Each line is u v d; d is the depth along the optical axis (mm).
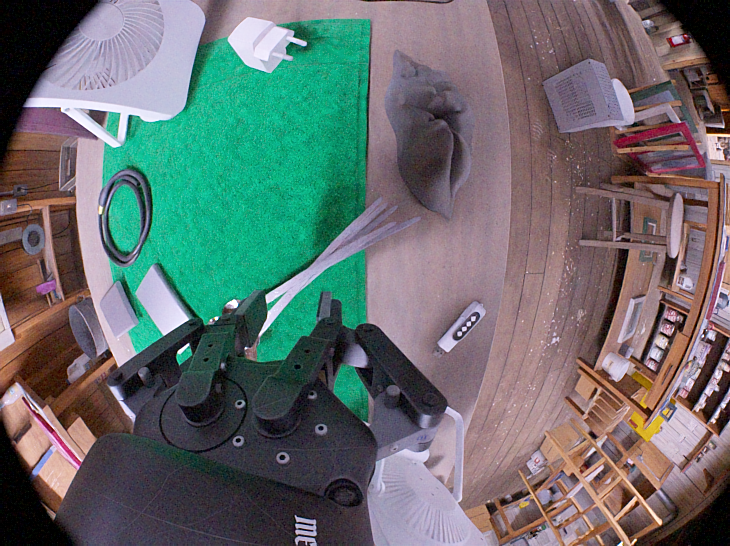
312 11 115
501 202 204
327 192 181
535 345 1278
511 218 988
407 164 166
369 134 172
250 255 189
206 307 199
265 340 218
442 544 107
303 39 126
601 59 627
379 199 183
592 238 1087
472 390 281
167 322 188
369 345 94
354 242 182
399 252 210
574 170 931
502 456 1770
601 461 1157
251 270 194
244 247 186
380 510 132
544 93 770
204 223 173
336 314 126
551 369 1401
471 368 267
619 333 1146
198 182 159
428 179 166
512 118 821
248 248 187
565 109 711
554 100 738
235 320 98
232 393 60
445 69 154
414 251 211
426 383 75
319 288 207
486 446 1620
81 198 122
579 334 1337
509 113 811
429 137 140
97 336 520
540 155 893
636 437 1627
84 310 472
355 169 178
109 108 55
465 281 227
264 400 52
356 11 121
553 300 1184
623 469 1409
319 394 67
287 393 55
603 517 1408
